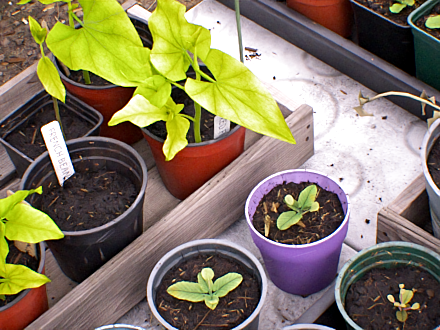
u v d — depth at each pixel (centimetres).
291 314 85.9
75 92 92.2
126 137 96.5
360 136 98.6
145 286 86.0
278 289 87.7
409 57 100.0
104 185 86.5
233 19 111.6
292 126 90.5
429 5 95.3
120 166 86.8
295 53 107.2
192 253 80.9
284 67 105.9
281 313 86.0
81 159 87.2
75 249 81.7
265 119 77.5
